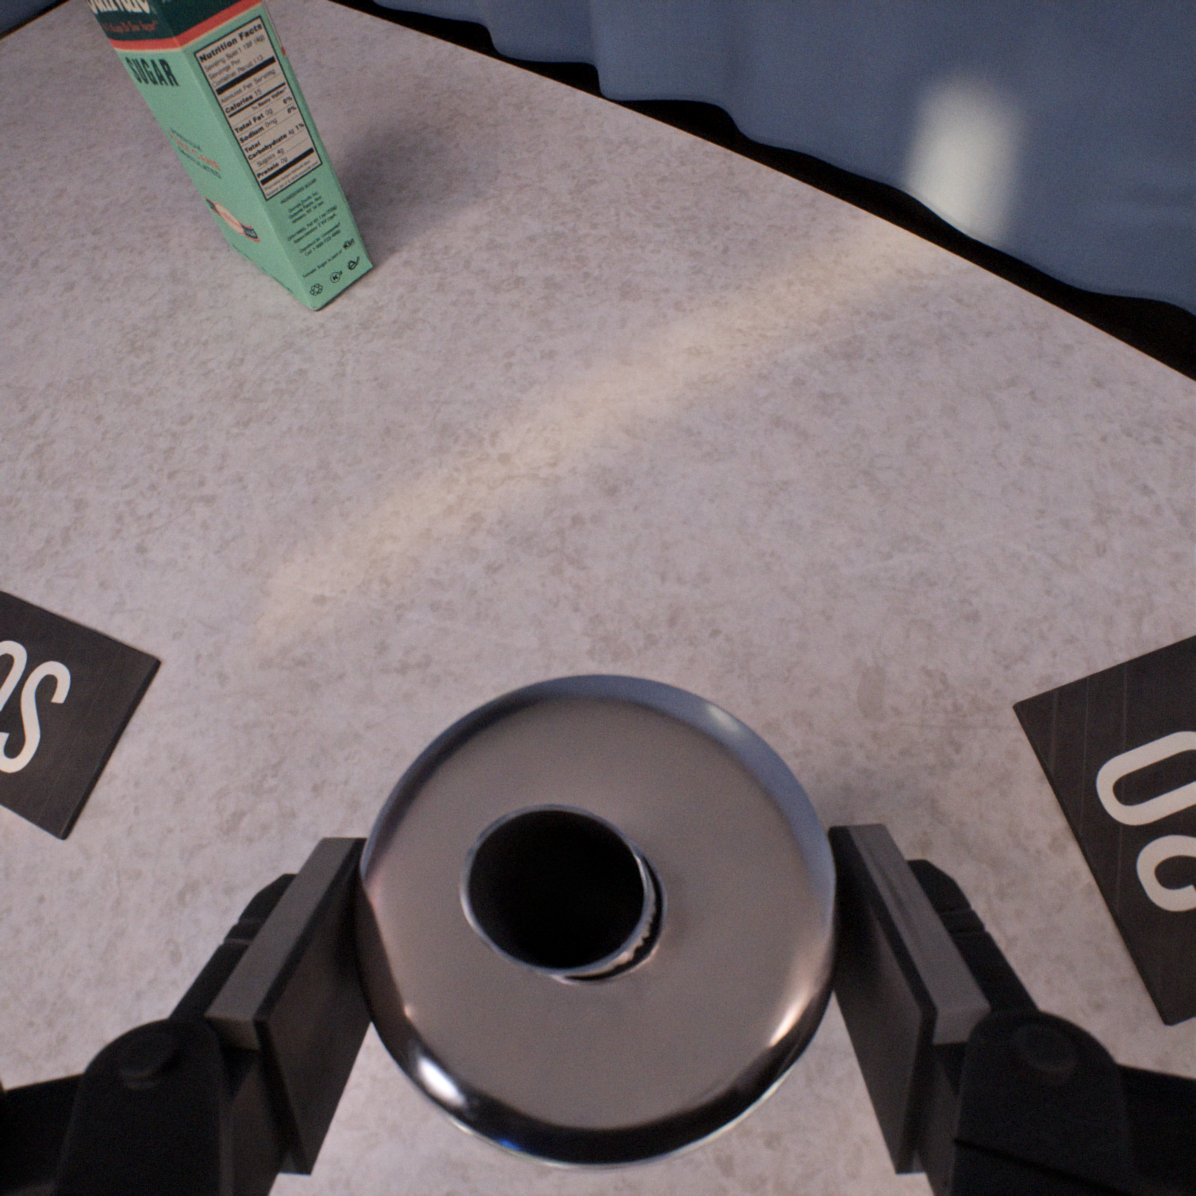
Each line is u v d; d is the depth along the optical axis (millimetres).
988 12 268
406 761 263
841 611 269
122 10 258
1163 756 229
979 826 232
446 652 279
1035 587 264
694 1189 198
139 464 337
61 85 521
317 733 271
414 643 282
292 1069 73
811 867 88
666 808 94
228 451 333
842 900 95
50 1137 60
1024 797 234
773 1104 205
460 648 279
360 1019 93
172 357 366
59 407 362
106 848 260
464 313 352
